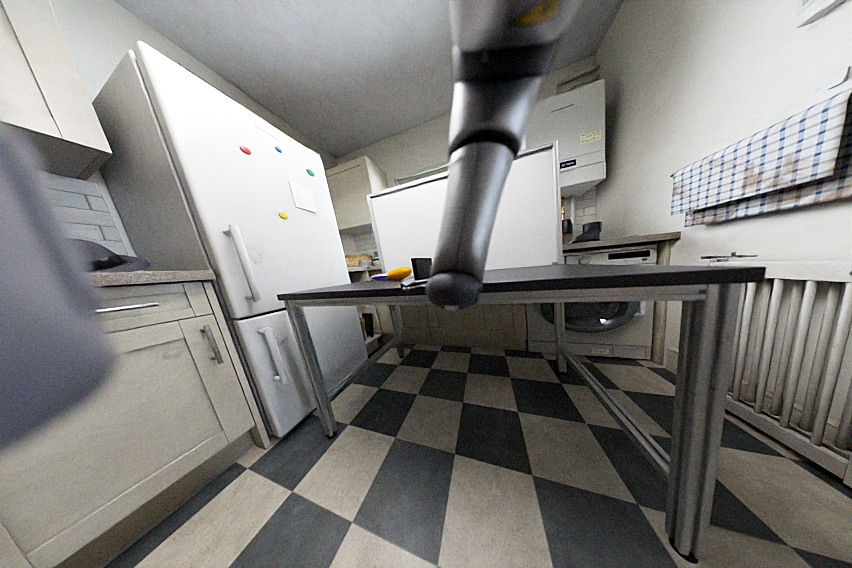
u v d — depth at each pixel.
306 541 0.413
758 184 0.490
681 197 0.679
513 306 1.087
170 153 0.523
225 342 0.580
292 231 0.777
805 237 0.471
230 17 0.840
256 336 0.621
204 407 0.530
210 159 0.557
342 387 0.733
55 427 0.350
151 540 0.440
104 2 0.741
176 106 0.503
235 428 0.581
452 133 0.171
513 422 0.667
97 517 0.374
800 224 0.476
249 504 0.493
